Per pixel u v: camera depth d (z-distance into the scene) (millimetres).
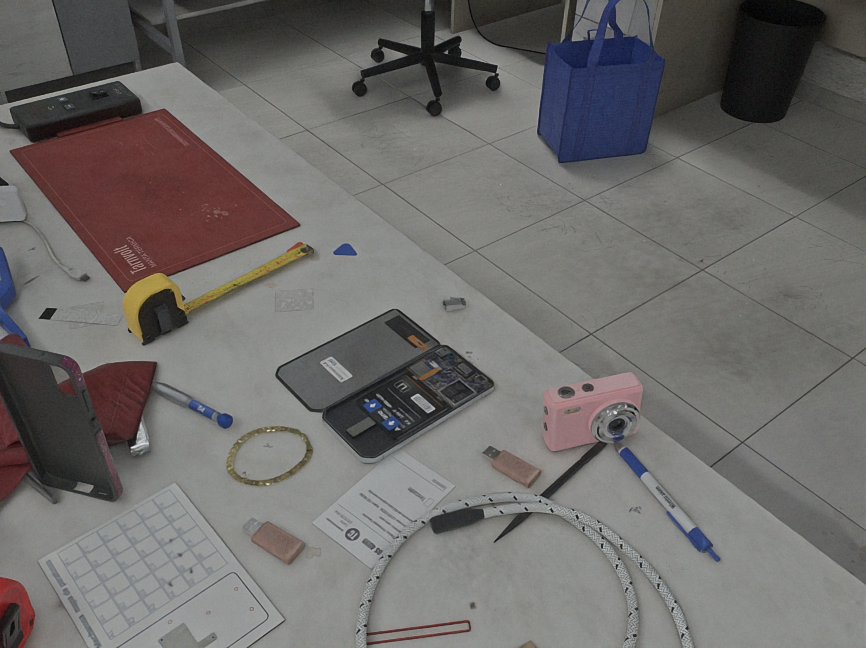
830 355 2028
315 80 3168
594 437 709
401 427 732
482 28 3620
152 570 622
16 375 607
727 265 2305
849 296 2209
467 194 2561
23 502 669
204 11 3146
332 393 769
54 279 893
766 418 1859
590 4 2903
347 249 948
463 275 2239
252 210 1001
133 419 723
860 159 2789
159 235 956
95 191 1025
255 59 3304
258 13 3619
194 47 3377
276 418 746
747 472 1737
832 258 2342
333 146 2774
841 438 1818
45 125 1115
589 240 2383
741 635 596
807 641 594
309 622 595
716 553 648
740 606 614
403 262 933
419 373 787
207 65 3247
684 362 1994
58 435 645
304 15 3684
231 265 921
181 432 730
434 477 697
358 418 744
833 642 594
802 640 595
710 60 3027
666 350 2026
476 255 2312
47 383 604
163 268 907
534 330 2071
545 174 2666
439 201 2525
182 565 626
